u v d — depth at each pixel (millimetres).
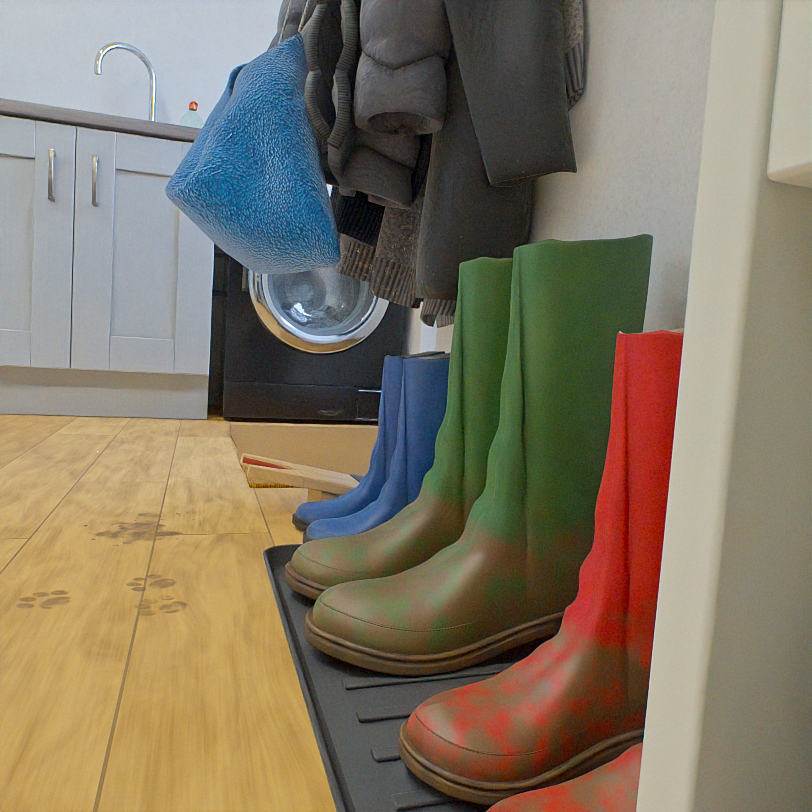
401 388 942
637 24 686
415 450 859
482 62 764
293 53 898
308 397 2176
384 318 2226
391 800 381
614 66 723
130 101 2451
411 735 398
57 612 614
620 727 419
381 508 854
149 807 368
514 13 756
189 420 2091
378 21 785
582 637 419
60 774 390
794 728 157
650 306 651
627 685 420
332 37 916
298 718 466
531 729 391
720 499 144
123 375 2042
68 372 1993
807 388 148
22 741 419
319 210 860
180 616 623
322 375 2180
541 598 576
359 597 544
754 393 143
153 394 2074
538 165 752
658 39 653
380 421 959
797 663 155
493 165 762
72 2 2361
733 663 149
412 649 523
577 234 784
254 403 2124
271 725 455
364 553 668
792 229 142
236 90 891
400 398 943
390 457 953
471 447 697
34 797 369
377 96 798
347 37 835
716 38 149
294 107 871
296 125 867
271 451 1554
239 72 974
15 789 374
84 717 450
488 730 387
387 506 855
